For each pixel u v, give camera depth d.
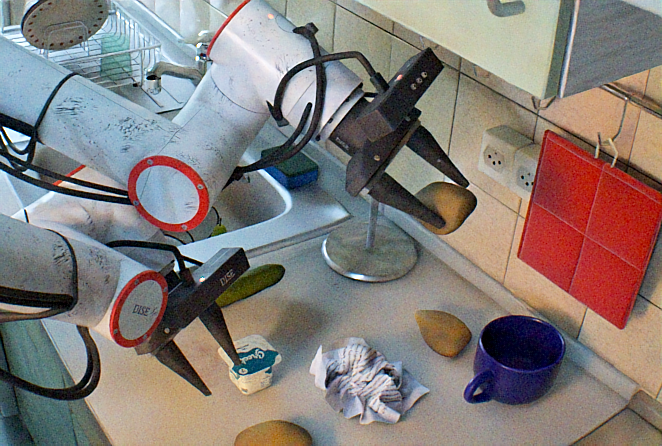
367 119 0.744
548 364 1.006
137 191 0.766
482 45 0.653
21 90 0.775
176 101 1.745
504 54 0.634
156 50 1.981
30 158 0.826
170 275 0.874
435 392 1.001
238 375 0.974
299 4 1.526
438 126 1.248
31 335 1.306
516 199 1.126
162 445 0.889
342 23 1.420
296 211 1.387
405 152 1.326
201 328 1.099
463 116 1.197
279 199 1.454
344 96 0.804
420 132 0.853
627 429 0.919
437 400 0.987
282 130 1.632
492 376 0.948
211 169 0.769
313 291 1.191
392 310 1.157
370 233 1.263
